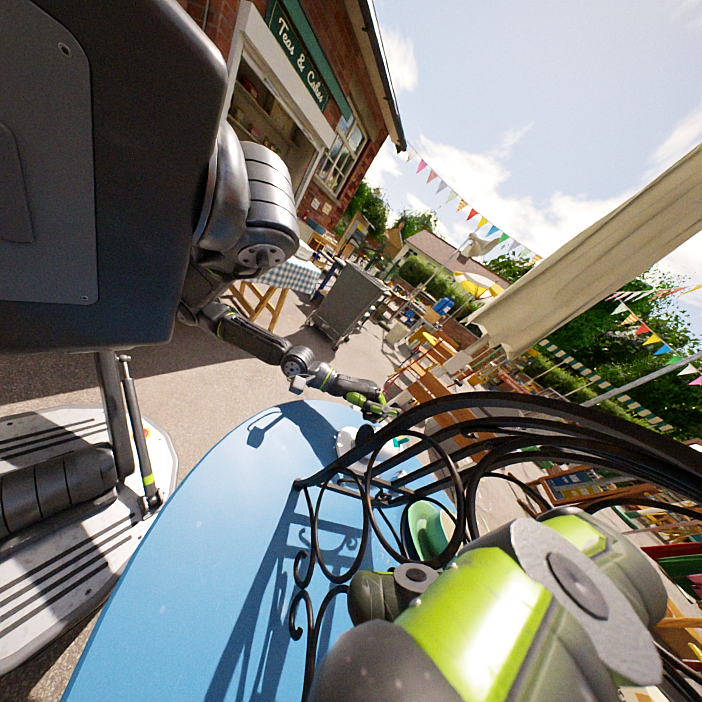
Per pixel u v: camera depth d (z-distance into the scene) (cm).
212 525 23.0
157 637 16.5
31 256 11.7
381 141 393.5
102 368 47.7
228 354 139.6
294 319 237.7
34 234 11.2
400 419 19.0
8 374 73.0
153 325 19.7
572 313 93.8
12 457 46.1
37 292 13.0
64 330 15.5
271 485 29.4
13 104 8.4
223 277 29.1
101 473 45.0
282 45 181.1
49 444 50.5
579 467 222.6
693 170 72.8
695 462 7.0
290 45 184.2
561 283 90.8
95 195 11.6
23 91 8.4
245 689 17.0
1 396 68.3
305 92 205.0
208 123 12.2
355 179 420.7
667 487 14.2
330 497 33.0
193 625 17.8
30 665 43.3
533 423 14.7
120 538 46.5
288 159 302.1
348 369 223.2
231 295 197.5
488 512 176.6
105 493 47.5
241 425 33.4
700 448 171.4
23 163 9.5
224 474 27.1
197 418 98.2
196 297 37.1
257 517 25.8
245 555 22.7
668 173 76.7
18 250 11.3
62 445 51.7
